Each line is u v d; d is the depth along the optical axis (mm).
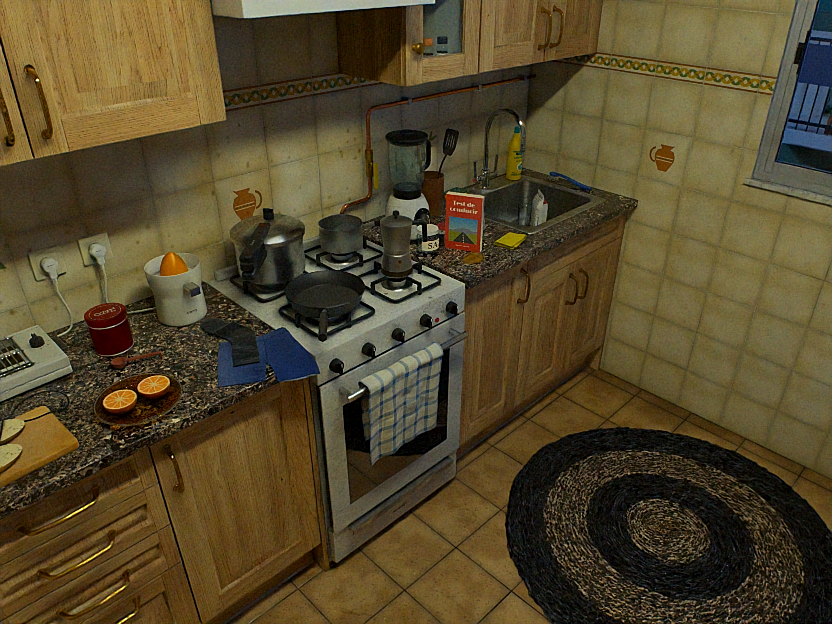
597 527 2303
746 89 2232
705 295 2630
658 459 2605
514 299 2352
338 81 2147
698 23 2266
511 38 2193
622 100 2586
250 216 2100
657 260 2734
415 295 1970
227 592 1828
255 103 1961
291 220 1963
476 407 2453
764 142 2270
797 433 2549
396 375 1836
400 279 2008
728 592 2061
